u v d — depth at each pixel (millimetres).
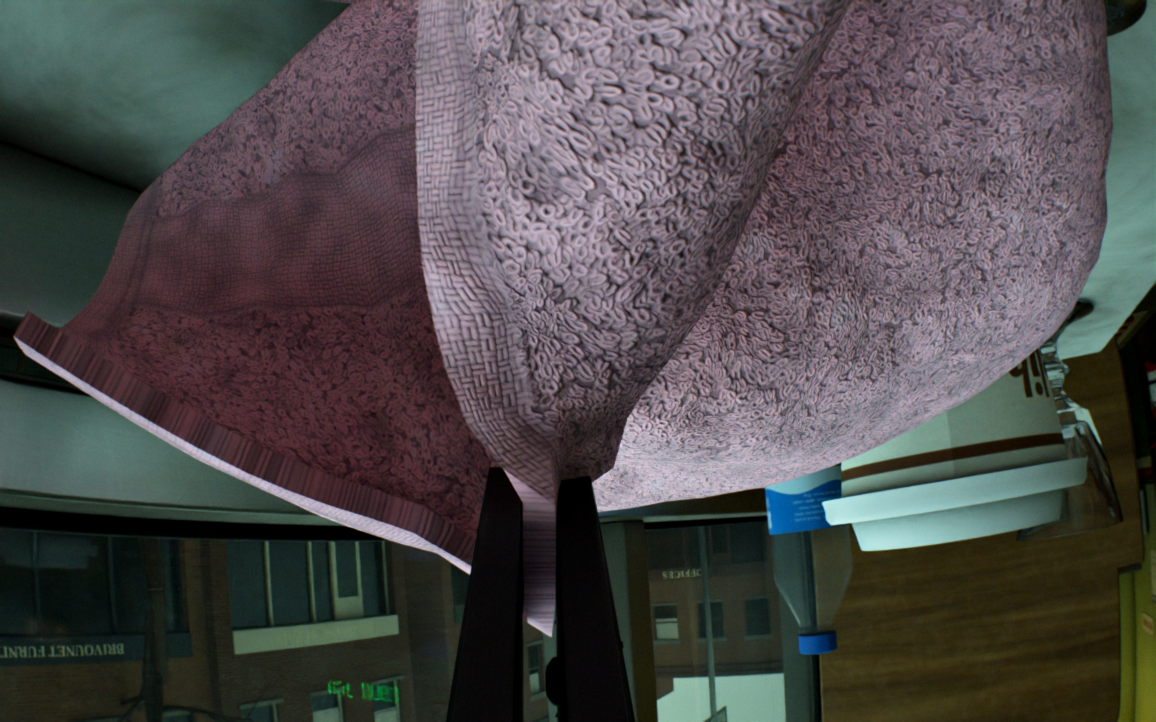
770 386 132
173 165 152
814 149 117
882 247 120
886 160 114
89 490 216
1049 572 873
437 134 83
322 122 128
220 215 144
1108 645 809
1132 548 819
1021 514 208
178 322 134
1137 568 826
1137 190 268
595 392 89
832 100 114
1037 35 95
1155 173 251
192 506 252
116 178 215
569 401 89
